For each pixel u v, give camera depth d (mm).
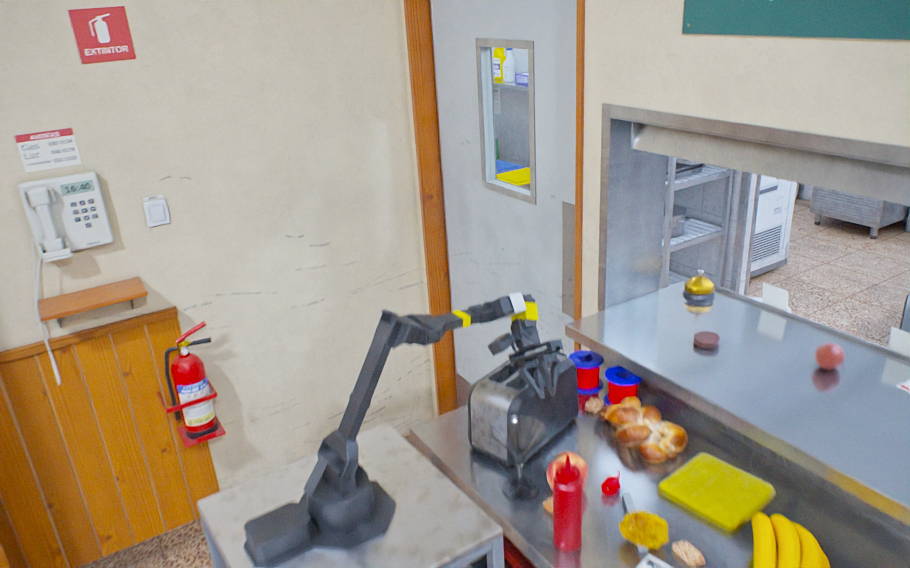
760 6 1336
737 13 1381
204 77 2240
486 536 1361
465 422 1780
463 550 1332
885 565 1282
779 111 1364
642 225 1934
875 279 4528
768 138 1395
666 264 3853
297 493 1513
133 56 2114
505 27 2149
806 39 1281
